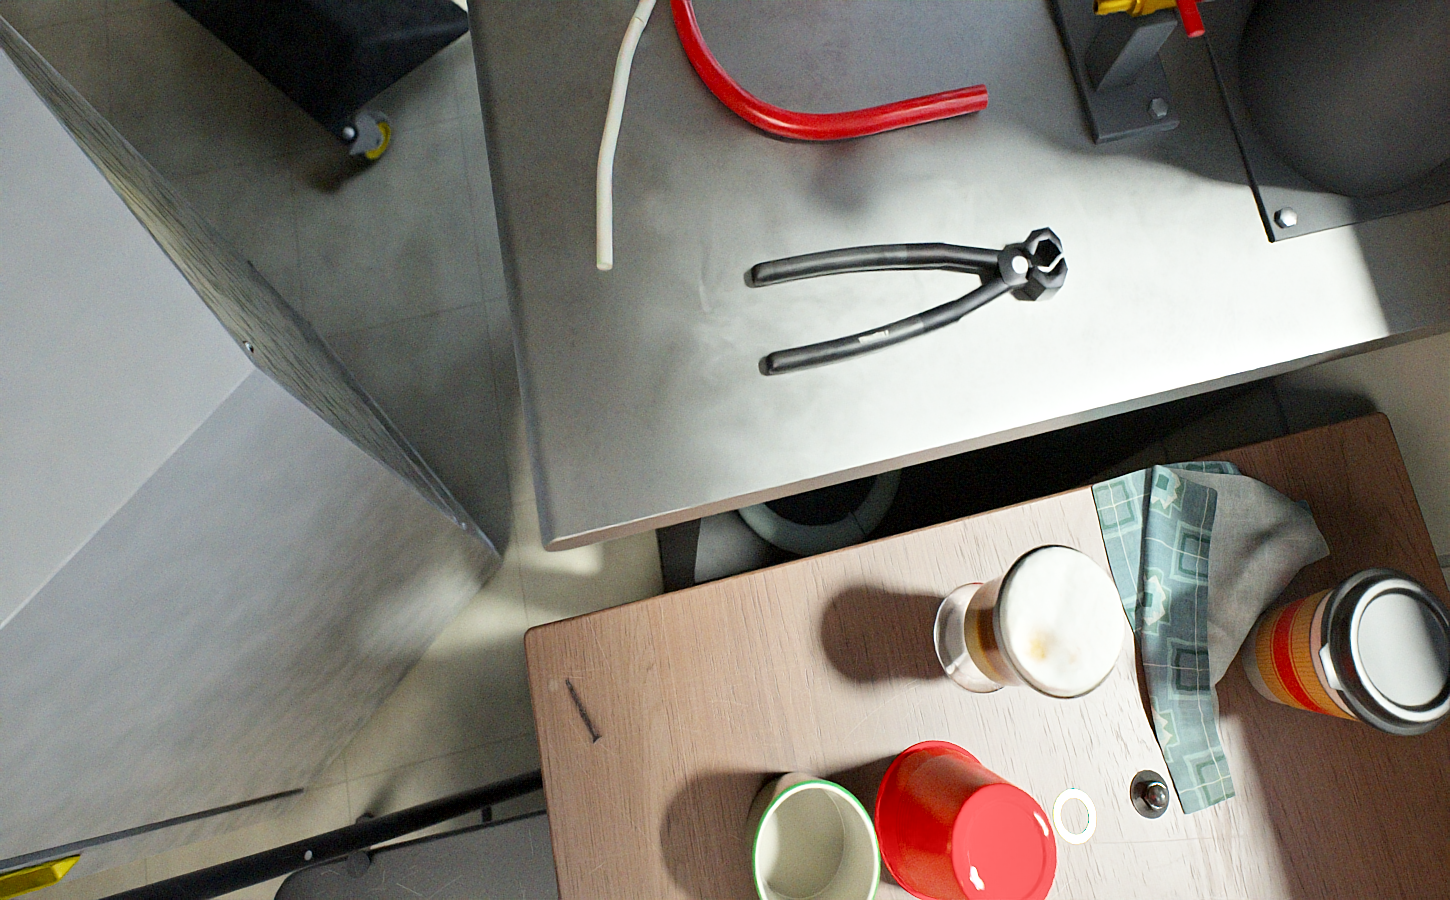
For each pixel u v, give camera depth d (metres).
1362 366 0.750
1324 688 0.572
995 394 0.541
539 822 0.898
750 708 0.643
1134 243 0.566
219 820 1.076
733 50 0.584
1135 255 0.564
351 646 1.064
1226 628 0.646
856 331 0.546
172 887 0.693
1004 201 0.568
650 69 0.579
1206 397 0.838
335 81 1.432
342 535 0.844
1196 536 0.678
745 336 0.543
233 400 0.576
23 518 0.547
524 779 1.073
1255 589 0.652
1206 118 0.587
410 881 0.882
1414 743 0.655
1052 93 0.586
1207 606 0.656
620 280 0.547
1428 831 0.642
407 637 1.228
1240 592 0.649
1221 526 0.680
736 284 0.550
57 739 0.663
